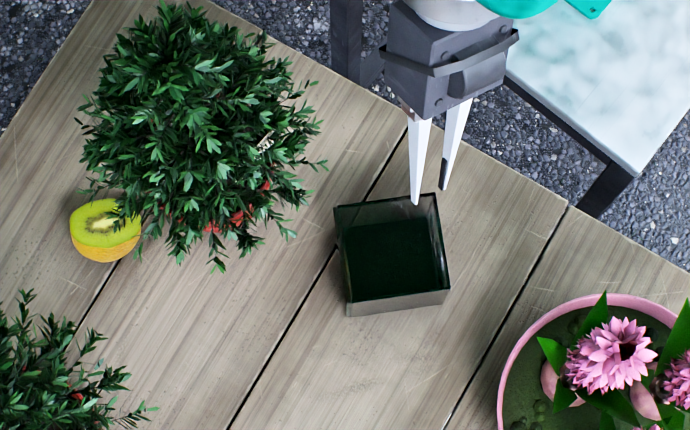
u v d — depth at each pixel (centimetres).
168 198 82.0
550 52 107.8
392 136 99.9
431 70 73.3
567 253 98.0
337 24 130.7
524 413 88.2
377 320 96.6
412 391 95.4
